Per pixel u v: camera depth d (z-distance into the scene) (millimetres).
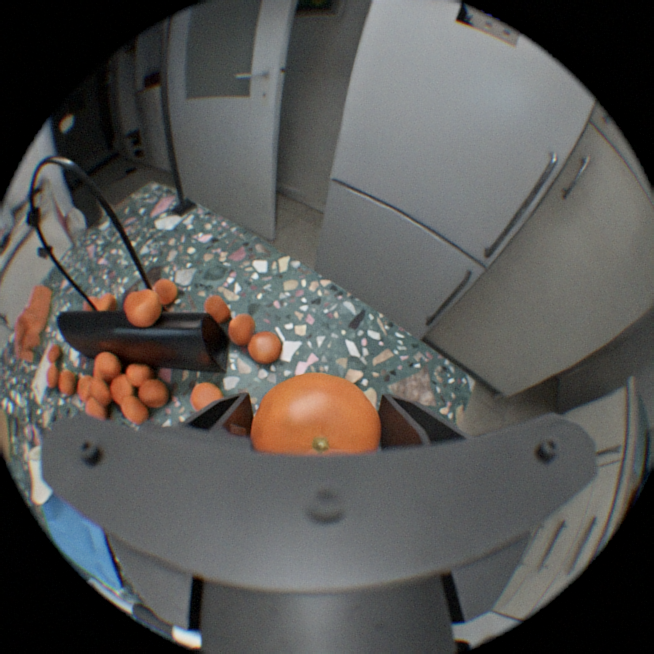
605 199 258
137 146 1721
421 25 186
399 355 457
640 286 269
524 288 668
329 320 469
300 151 1386
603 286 415
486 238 594
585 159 237
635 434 224
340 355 439
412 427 68
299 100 1055
